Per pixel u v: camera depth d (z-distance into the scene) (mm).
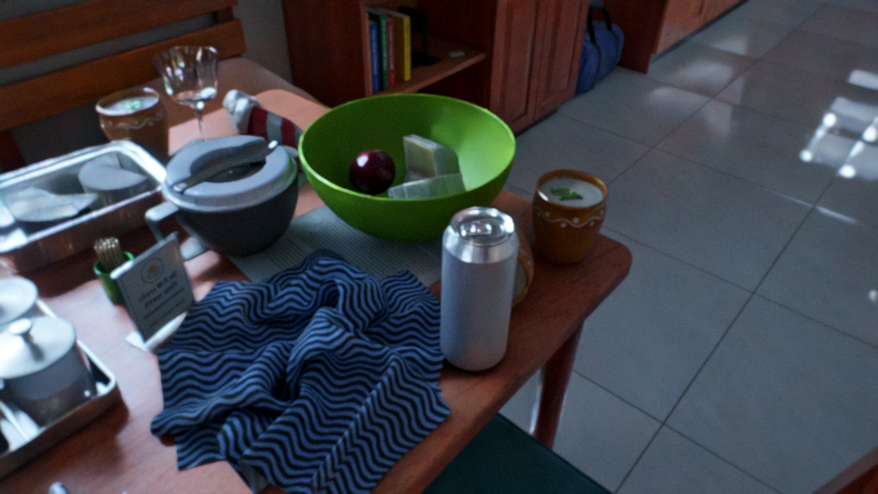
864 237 2039
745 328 1710
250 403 529
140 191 775
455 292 547
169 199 672
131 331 644
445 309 573
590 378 1565
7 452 506
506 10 2007
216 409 531
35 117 1343
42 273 712
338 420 557
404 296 687
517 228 686
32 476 517
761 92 2889
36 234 716
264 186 670
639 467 1374
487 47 2042
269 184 674
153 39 1515
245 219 670
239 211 660
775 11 3780
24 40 1268
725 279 1866
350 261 736
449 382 599
